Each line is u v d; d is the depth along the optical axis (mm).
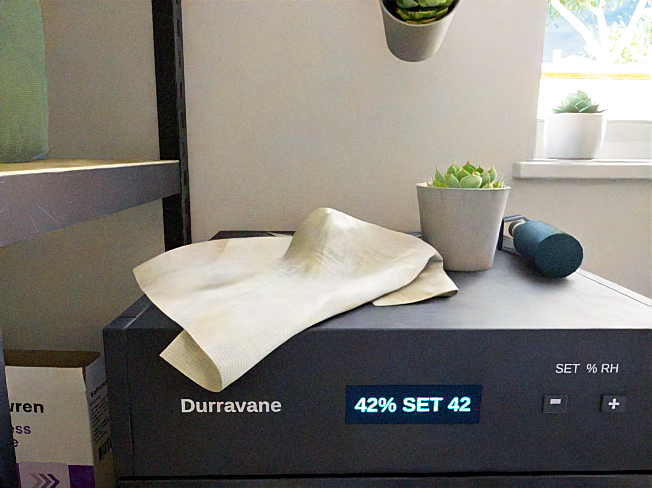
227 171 674
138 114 656
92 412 550
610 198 700
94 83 647
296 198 685
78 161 508
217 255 479
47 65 640
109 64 643
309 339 304
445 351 308
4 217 269
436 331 306
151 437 313
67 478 559
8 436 270
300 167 677
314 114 664
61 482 560
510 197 695
